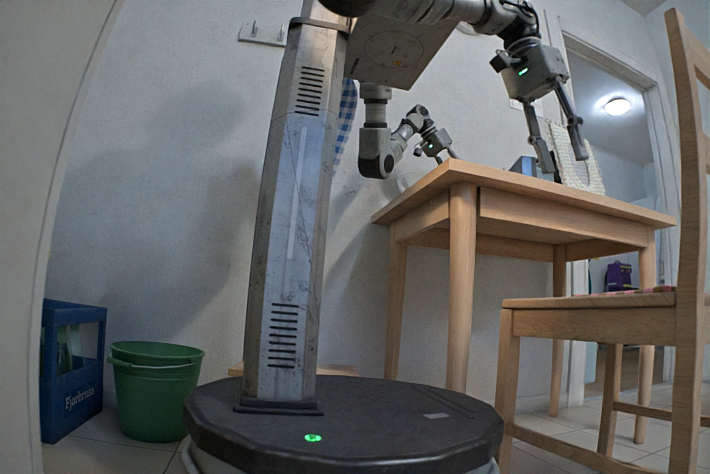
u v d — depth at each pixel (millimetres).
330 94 604
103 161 1132
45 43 216
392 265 1256
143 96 1201
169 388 873
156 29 1244
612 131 4248
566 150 1033
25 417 232
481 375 1415
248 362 521
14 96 196
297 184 564
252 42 1347
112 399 1023
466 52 1638
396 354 1209
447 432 464
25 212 238
